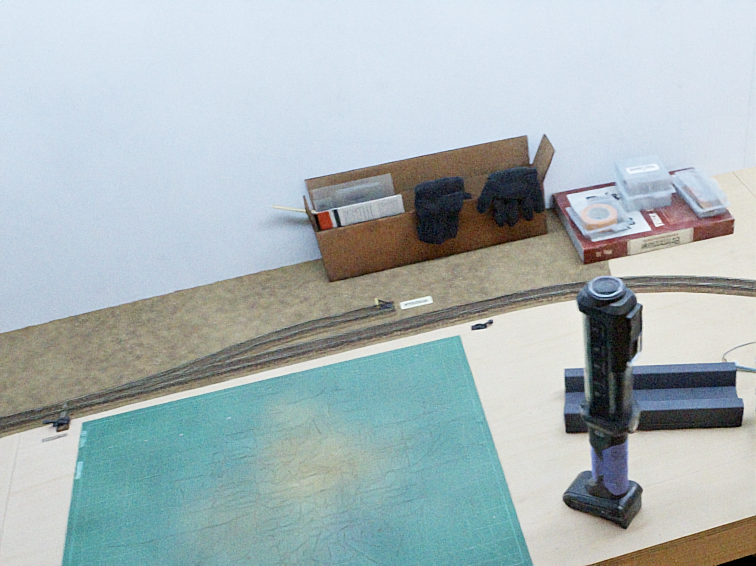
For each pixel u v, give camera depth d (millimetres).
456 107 1375
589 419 944
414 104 1349
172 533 1080
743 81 1502
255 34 1202
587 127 1472
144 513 1105
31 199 1257
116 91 1193
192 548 1062
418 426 1192
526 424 1189
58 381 1298
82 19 1115
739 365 1240
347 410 1220
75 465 1174
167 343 1348
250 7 1175
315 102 1298
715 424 1162
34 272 1336
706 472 1114
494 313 1358
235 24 1184
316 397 1242
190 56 1194
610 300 819
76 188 1268
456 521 1074
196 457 1170
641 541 1043
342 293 1415
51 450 1197
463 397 1228
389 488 1116
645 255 1452
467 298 1389
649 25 1378
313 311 1386
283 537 1072
